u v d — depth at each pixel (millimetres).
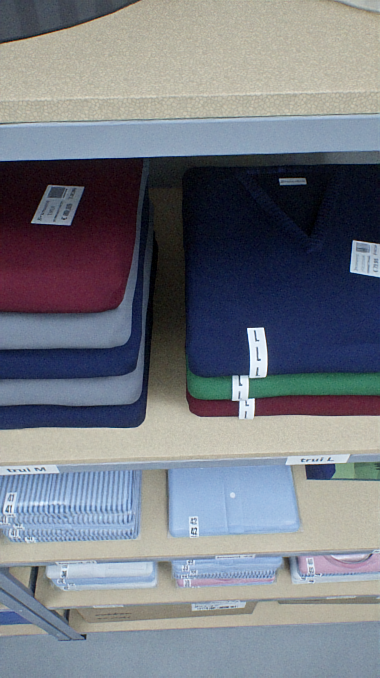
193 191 636
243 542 886
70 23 285
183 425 580
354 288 533
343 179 649
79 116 246
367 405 559
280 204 619
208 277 545
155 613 1443
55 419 551
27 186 456
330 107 247
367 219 605
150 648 1580
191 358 488
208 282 540
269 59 262
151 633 1605
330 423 580
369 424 579
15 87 246
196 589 1207
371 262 557
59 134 252
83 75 253
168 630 1528
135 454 558
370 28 284
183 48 271
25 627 1513
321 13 298
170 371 626
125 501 775
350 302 521
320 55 264
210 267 555
